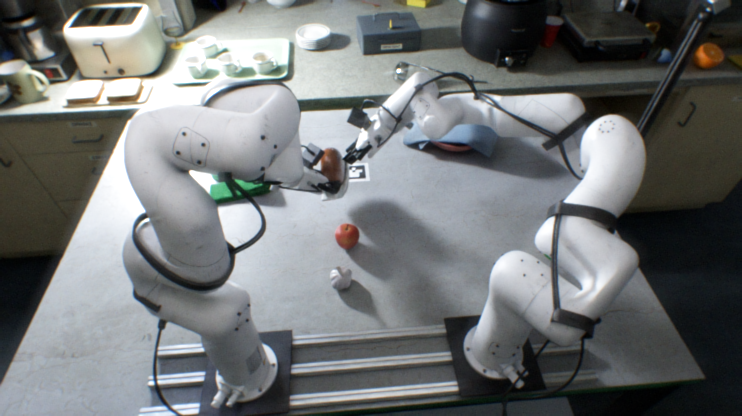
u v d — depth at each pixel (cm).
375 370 95.0
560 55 184.8
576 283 110.1
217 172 54.6
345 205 128.3
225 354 75.1
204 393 89.1
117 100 159.3
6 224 198.4
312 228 122.3
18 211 193.3
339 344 98.7
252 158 52.9
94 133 167.5
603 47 168.8
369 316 103.8
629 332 101.1
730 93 182.3
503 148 146.0
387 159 142.1
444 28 201.8
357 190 132.5
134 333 100.8
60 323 102.5
